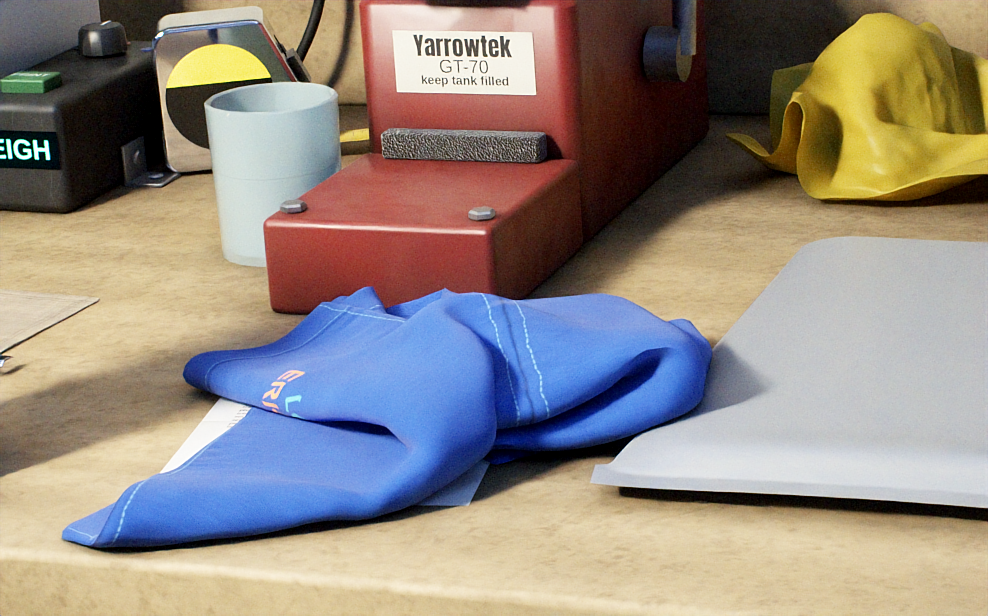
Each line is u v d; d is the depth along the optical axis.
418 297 1.240
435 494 1.042
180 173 1.519
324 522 1.023
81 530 1.019
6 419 1.154
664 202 1.408
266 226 1.256
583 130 1.328
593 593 0.946
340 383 1.080
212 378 1.152
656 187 1.436
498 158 1.324
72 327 1.270
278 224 1.254
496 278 1.227
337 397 1.072
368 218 1.245
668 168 1.461
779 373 1.102
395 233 1.234
